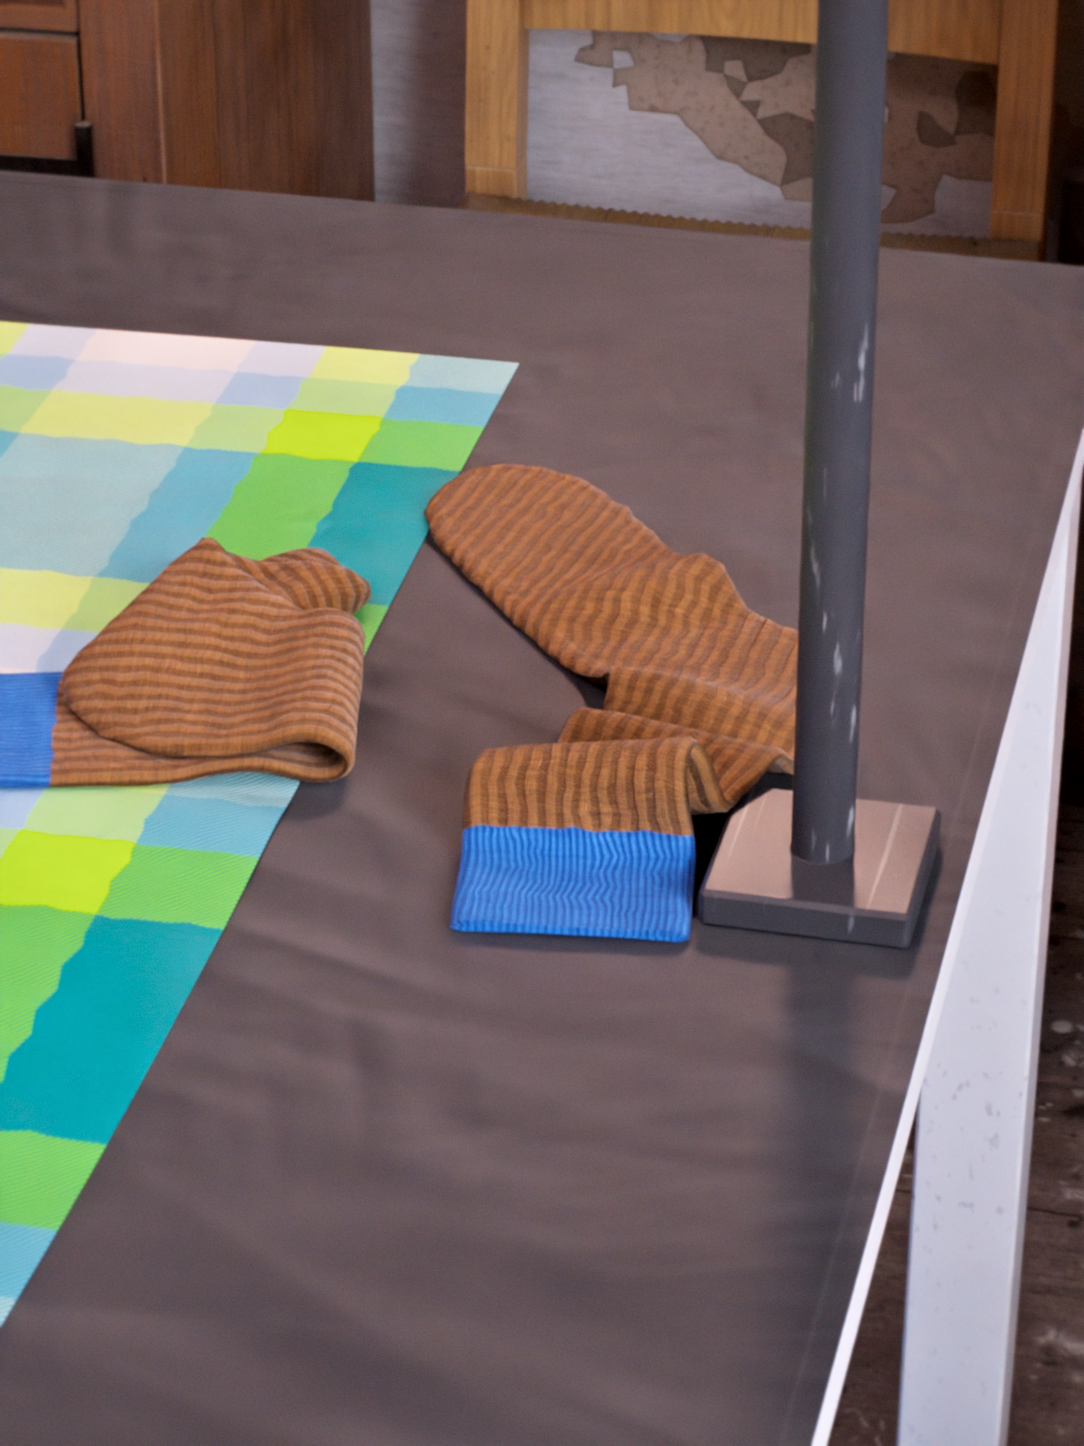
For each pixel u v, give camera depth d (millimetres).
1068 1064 2417
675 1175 991
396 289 1468
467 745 1176
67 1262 960
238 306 1455
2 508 1311
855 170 988
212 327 1439
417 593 1260
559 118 2542
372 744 1177
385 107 2565
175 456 1345
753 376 1400
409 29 2533
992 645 1228
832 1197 982
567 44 2514
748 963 1074
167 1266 959
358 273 1481
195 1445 901
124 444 1353
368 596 1238
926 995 1060
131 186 1558
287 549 1284
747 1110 1015
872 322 1015
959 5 2369
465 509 1300
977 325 1437
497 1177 990
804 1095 1020
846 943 1082
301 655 1181
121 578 1268
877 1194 983
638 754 1104
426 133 2568
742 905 1083
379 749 1175
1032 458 1342
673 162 2541
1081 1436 2115
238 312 1450
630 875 1105
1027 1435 2116
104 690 1178
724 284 1470
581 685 1207
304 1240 968
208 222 1525
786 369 1405
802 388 1391
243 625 1195
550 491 1312
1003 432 1360
